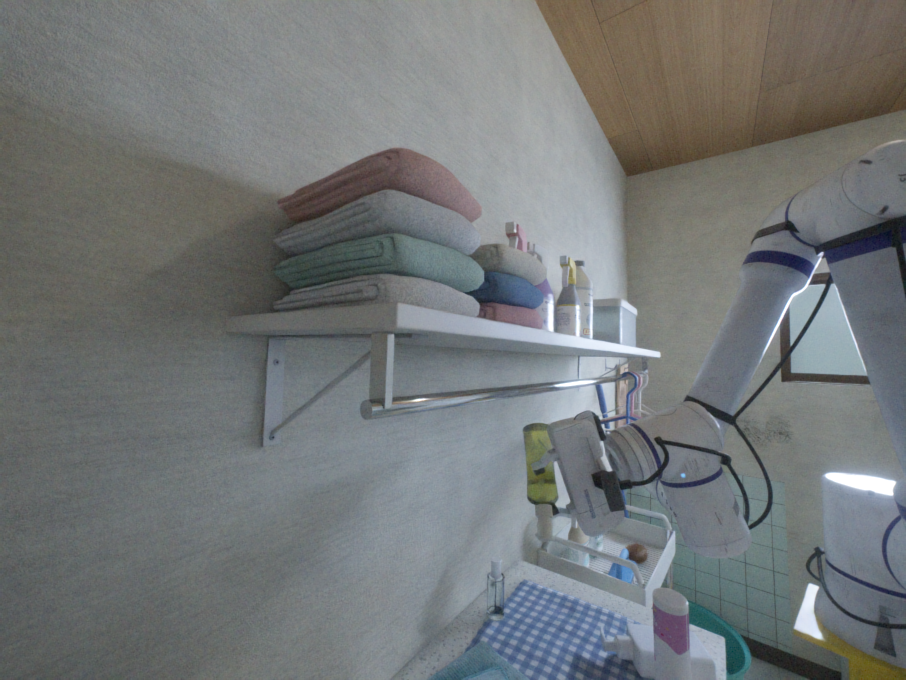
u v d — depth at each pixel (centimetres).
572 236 138.7
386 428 61.8
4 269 29.3
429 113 71.9
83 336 32.7
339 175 37.4
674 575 193.6
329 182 38.2
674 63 136.2
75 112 32.6
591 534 63.5
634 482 56.3
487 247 49.5
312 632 50.3
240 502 43.0
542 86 117.7
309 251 44.1
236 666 42.6
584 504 63.2
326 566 52.1
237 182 43.2
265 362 45.6
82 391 32.6
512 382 98.2
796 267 71.1
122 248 34.8
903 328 57.1
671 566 122.2
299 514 48.9
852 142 167.0
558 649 68.3
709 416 62.2
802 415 169.8
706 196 196.8
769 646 171.5
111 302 34.2
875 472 156.3
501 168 95.0
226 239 42.1
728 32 123.4
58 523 31.5
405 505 65.2
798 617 78.4
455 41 79.2
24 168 30.2
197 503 39.5
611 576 96.7
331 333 36.6
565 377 130.5
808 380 174.2
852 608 72.4
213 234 41.1
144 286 36.1
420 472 68.5
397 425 63.9
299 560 48.8
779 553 171.2
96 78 33.7
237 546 42.7
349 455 55.7
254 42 45.0
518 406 100.9
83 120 33.0
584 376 148.0
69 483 32.0
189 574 38.9
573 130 141.8
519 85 104.2
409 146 67.2
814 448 166.9
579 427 62.5
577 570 101.7
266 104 46.0
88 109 33.2
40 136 30.9
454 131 78.5
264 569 45.1
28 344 30.2
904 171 55.7
